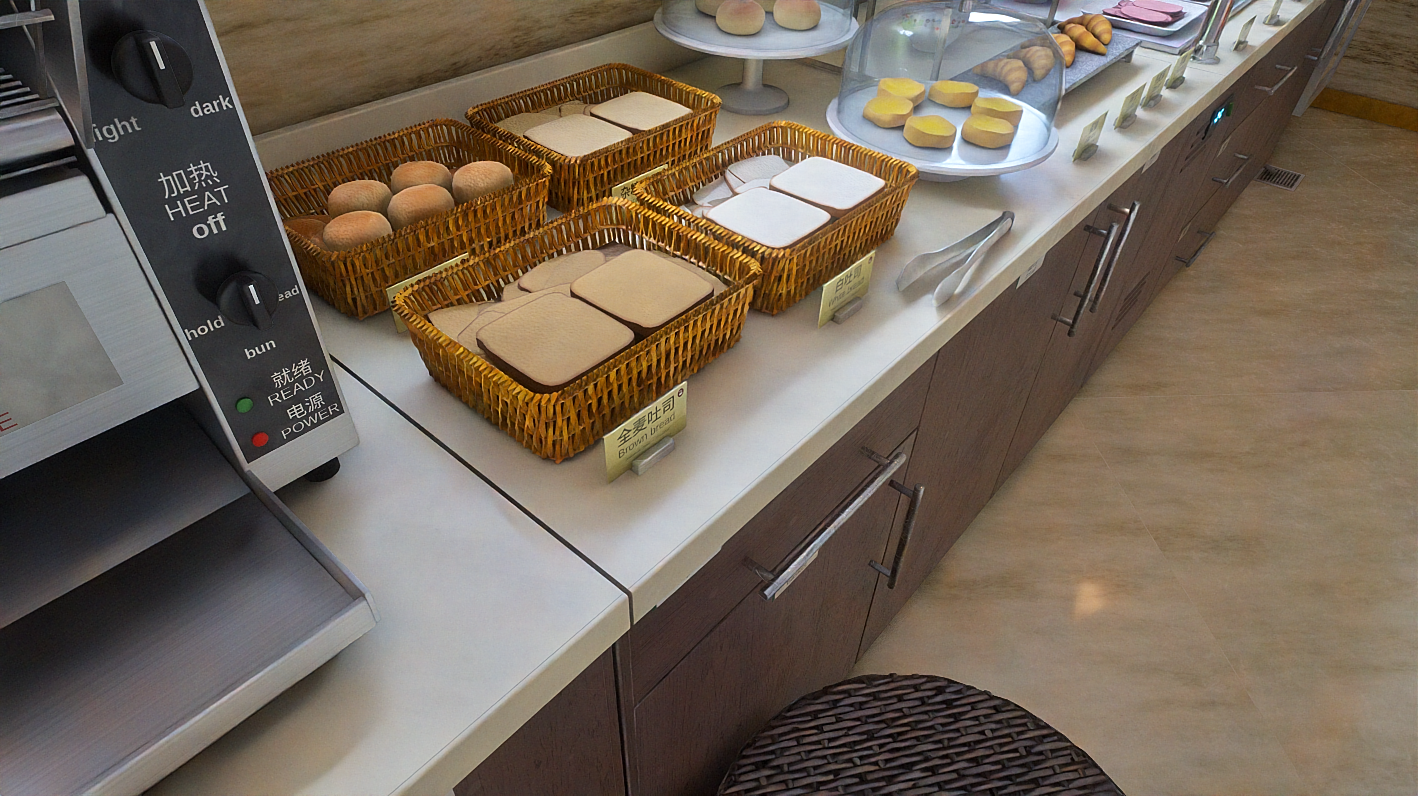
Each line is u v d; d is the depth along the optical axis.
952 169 0.961
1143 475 1.936
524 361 0.632
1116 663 1.547
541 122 1.019
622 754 0.753
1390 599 1.683
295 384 0.552
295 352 0.541
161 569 0.512
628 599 0.570
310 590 0.508
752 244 0.765
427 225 0.778
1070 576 1.701
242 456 0.546
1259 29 1.655
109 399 0.465
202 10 0.414
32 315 0.417
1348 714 1.483
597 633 0.547
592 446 0.668
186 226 0.454
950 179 1.068
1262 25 1.678
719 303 0.693
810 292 0.855
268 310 0.491
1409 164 3.387
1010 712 0.974
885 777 0.910
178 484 0.552
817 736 0.942
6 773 0.417
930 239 0.949
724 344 0.754
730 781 0.903
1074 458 1.973
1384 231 2.924
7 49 0.406
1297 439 2.052
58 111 0.398
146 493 0.542
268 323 0.486
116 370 0.460
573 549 0.592
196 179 0.447
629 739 0.735
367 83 0.994
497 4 1.081
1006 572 1.703
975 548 1.750
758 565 0.740
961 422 1.160
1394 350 2.362
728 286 0.759
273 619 0.492
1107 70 1.429
